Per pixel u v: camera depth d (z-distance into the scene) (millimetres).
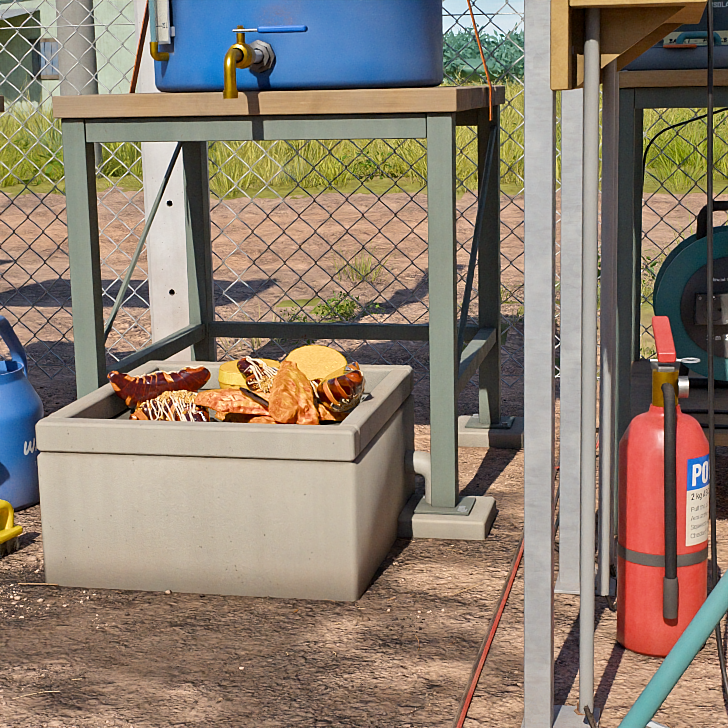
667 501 1792
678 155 11442
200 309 3056
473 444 2933
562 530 2107
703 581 1852
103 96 2377
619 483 1859
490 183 2885
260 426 2064
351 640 1930
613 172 1889
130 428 2096
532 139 1519
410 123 2296
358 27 2398
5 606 2081
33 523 2479
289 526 2073
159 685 1798
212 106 2343
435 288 2334
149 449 2095
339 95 2298
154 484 2103
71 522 2141
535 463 1583
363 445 2090
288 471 2058
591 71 1492
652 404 1843
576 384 2064
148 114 2367
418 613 2023
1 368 2659
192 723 1690
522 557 2250
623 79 2206
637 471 1819
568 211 2021
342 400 2198
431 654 1878
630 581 1852
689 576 1832
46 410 3330
